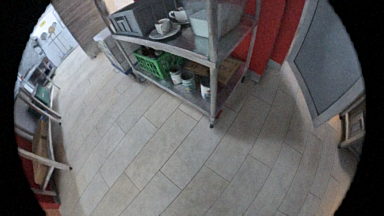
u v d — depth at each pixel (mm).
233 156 695
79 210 569
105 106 1064
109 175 731
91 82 1351
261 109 807
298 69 742
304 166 548
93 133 934
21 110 648
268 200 517
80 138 934
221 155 711
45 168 507
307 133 645
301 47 640
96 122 989
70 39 2729
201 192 622
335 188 355
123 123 930
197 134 800
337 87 348
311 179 485
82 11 1005
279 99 817
